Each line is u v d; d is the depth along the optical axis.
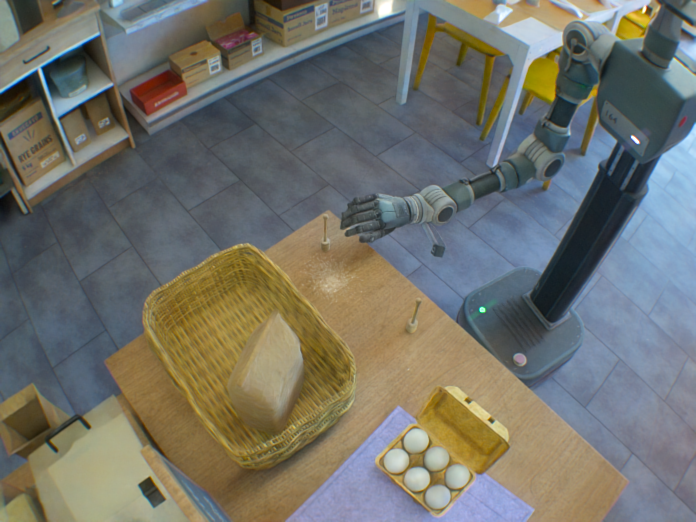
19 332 1.852
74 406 1.693
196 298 0.907
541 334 1.690
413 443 0.812
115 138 2.406
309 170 2.442
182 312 0.901
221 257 0.890
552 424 0.891
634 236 2.293
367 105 2.758
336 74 2.930
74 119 2.228
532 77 2.270
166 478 0.500
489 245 2.217
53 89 2.145
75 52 2.335
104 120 2.375
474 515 0.789
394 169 2.467
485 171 2.491
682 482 1.548
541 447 0.864
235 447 0.707
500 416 0.902
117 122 2.483
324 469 0.838
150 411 0.880
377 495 0.811
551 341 1.676
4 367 1.747
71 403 1.699
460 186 1.133
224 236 2.192
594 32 0.899
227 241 2.177
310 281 1.064
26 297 1.956
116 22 2.036
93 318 1.923
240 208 2.288
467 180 1.145
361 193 2.366
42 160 2.185
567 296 1.562
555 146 1.132
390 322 1.014
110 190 2.337
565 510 0.787
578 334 1.693
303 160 2.481
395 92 2.843
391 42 3.185
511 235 2.256
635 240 2.278
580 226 1.385
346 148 2.542
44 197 2.291
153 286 2.029
